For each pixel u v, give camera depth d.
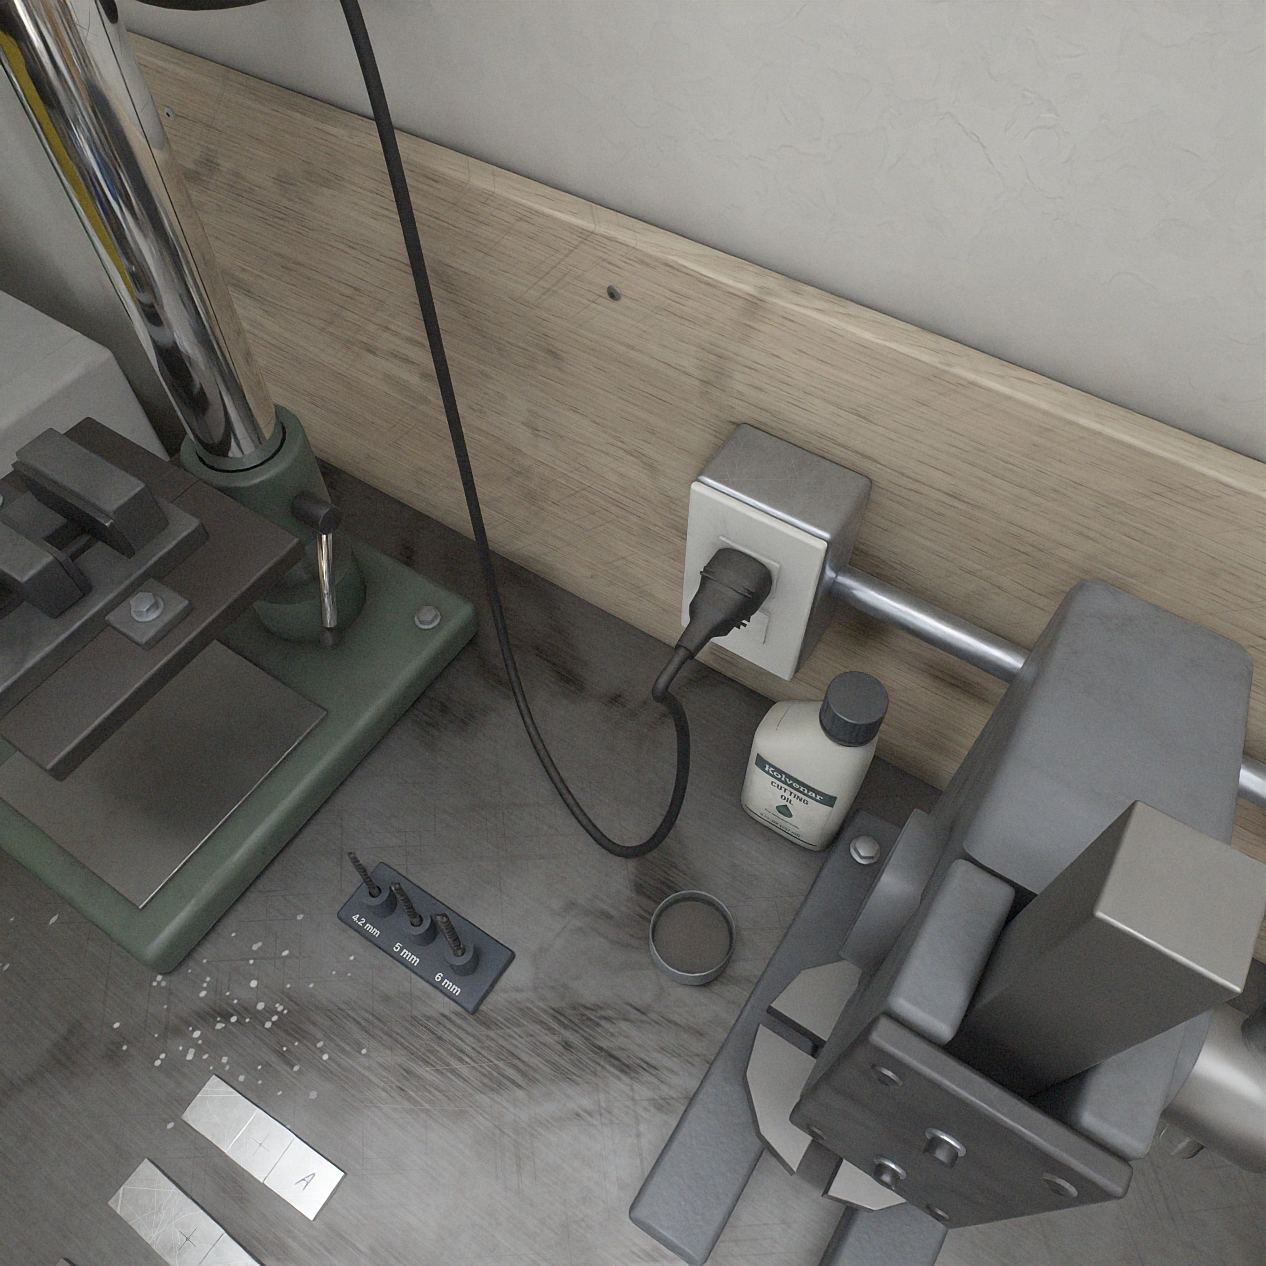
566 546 0.648
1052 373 0.384
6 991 0.531
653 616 0.650
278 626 0.614
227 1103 0.495
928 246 0.375
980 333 0.389
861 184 0.372
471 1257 0.463
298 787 0.570
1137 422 0.366
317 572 0.599
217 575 0.465
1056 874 0.228
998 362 0.385
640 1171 0.485
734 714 0.637
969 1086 0.206
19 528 0.430
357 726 0.594
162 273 0.414
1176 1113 0.258
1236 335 0.333
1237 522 0.360
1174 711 0.272
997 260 0.363
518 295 0.495
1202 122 0.294
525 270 0.479
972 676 0.510
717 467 0.449
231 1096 0.497
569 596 0.690
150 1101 0.500
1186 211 0.314
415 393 0.617
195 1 0.363
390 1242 0.466
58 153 0.368
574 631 0.673
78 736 0.415
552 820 0.593
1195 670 0.288
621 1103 0.503
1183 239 0.321
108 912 0.525
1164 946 0.154
